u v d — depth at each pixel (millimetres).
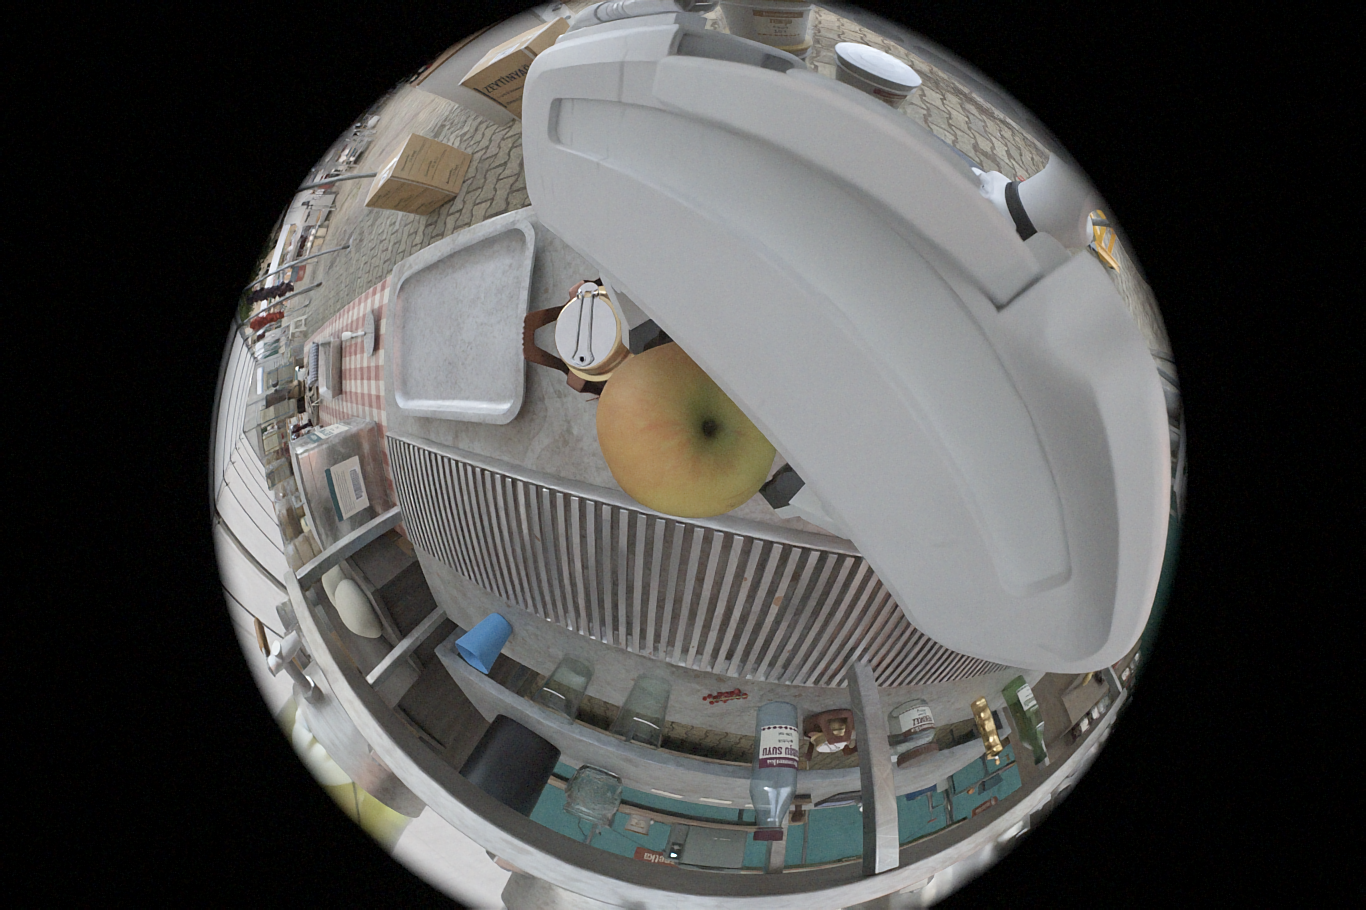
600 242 61
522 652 455
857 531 62
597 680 428
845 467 53
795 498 101
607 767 472
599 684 432
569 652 411
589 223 57
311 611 120
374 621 368
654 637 321
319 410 524
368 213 813
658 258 52
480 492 294
